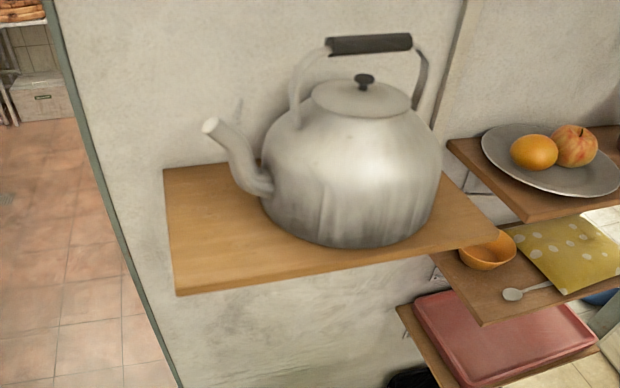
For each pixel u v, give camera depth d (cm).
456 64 61.7
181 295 44.9
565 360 97.4
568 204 60.1
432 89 65.3
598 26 65.4
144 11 46.2
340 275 92.8
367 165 44.2
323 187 44.9
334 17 53.1
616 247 88.0
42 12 304.1
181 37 49.5
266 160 49.8
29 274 223.0
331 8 52.2
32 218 259.3
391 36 43.5
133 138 56.9
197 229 51.5
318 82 59.1
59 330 196.6
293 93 43.4
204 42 50.8
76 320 202.3
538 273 84.9
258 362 111.0
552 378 191.1
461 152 70.2
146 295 79.8
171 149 59.8
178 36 49.3
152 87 52.8
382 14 54.5
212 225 52.3
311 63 41.7
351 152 44.3
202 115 57.6
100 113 53.0
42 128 350.6
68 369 180.6
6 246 238.2
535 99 72.9
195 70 52.9
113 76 50.3
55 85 347.9
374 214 46.4
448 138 73.5
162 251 73.0
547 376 192.0
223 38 51.1
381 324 114.9
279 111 60.6
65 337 193.8
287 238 51.2
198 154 61.7
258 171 48.3
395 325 117.9
